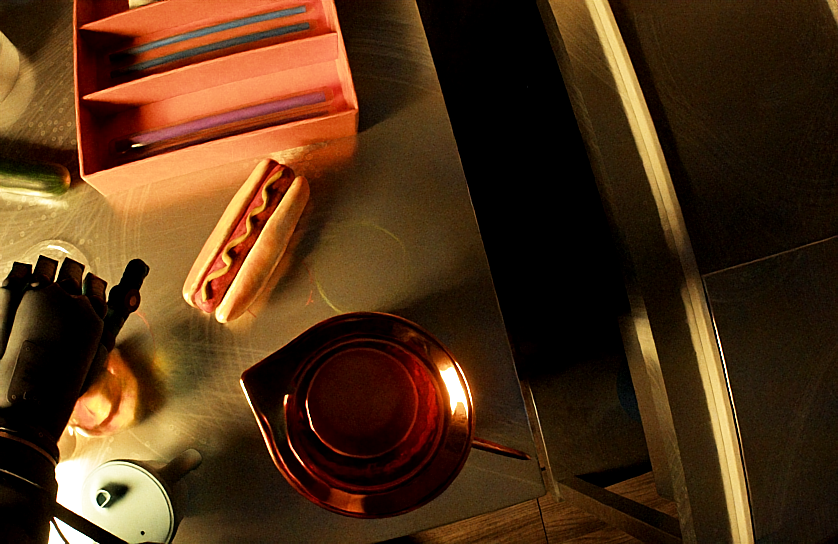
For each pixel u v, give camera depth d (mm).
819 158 776
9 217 586
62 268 411
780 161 766
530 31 894
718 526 686
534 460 614
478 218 1538
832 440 703
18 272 375
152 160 554
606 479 1311
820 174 773
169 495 471
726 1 795
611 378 1344
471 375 620
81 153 546
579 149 1411
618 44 740
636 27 767
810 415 704
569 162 1403
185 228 608
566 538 1451
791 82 789
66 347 366
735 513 691
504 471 610
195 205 612
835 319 727
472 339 625
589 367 1342
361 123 643
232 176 621
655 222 730
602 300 1366
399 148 644
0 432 316
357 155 638
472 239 639
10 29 613
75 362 370
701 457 696
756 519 677
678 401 702
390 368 603
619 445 1325
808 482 691
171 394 584
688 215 736
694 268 708
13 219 586
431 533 1418
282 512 580
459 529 1427
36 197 593
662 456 902
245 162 624
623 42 741
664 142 747
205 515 570
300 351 408
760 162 761
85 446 565
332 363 597
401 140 645
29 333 353
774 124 773
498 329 629
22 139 599
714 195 745
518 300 1345
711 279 711
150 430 576
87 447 565
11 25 614
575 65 748
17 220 587
